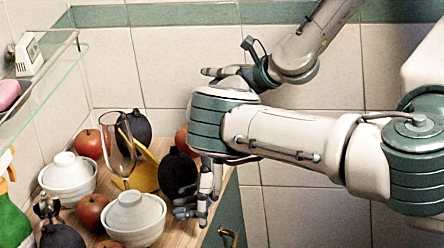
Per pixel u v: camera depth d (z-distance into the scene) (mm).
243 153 1184
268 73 1700
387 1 1818
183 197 1743
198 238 1665
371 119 1039
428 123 1014
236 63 1976
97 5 1988
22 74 1653
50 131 1917
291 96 1985
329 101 1969
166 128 2109
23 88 1590
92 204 1684
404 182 1004
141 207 1608
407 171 995
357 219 2110
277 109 1150
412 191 1005
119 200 1610
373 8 1833
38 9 1853
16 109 1518
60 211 1793
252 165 2104
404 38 1850
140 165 1894
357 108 1961
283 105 2002
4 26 1719
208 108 1170
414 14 1818
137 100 2089
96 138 1909
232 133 1155
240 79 1526
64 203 1761
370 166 1017
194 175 1739
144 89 2069
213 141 1171
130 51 2026
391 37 1856
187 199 1660
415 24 1828
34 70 1656
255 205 2161
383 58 1885
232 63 1979
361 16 1849
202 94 1185
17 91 1549
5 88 1532
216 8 1920
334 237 2153
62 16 1964
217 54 1976
